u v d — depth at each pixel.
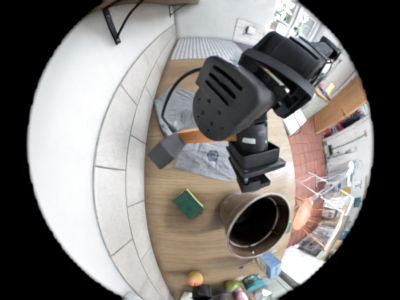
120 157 0.192
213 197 0.287
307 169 1.172
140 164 0.283
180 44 0.603
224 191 0.293
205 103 0.089
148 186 0.291
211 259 0.207
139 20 0.120
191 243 0.233
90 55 0.056
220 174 0.307
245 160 0.116
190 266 0.192
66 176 0.051
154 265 0.162
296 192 1.062
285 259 0.445
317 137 1.392
